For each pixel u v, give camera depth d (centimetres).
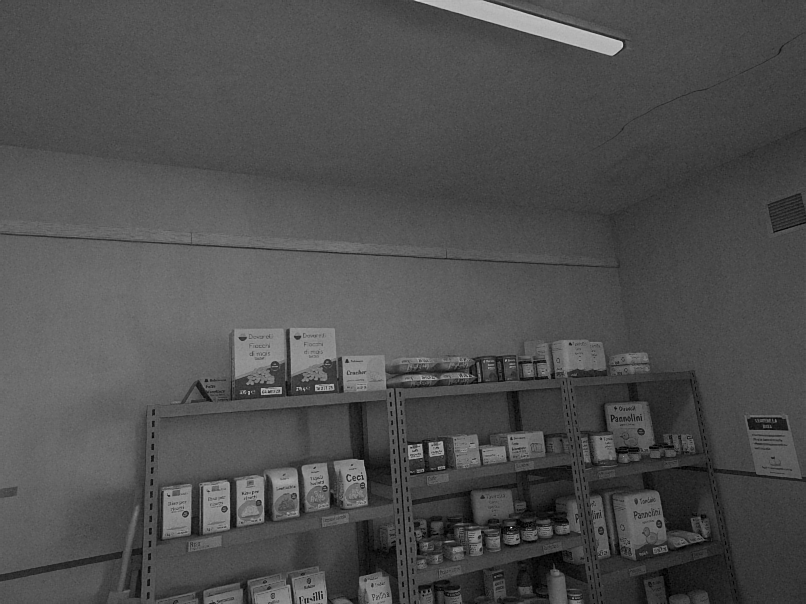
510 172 285.8
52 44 167.5
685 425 315.9
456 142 247.6
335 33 170.2
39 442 208.0
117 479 216.0
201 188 253.6
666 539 275.5
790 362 266.4
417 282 293.4
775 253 273.1
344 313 271.4
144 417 224.3
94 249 229.2
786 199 269.3
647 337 339.8
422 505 268.4
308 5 157.9
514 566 283.4
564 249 345.1
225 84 192.1
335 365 219.5
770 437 274.3
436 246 303.6
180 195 248.8
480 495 265.2
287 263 263.9
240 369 203.3
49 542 203.4
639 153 275.7
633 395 342.2
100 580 207.5
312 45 174.9
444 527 271.0
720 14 177.1
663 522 276.9
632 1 167.3
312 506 211.1
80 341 220.2
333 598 219.3
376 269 284.3
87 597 204.9
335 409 259.3
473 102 215.4
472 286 308.6
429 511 269.3
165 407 186.8
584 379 270.1
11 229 216.0
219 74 186.3
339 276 274.4
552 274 336.4
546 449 286.0
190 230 247.5
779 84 222.6
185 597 201.0
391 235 292.4
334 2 157.5
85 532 208.4
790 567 266.6
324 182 280.2
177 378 232.5
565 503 272.4
